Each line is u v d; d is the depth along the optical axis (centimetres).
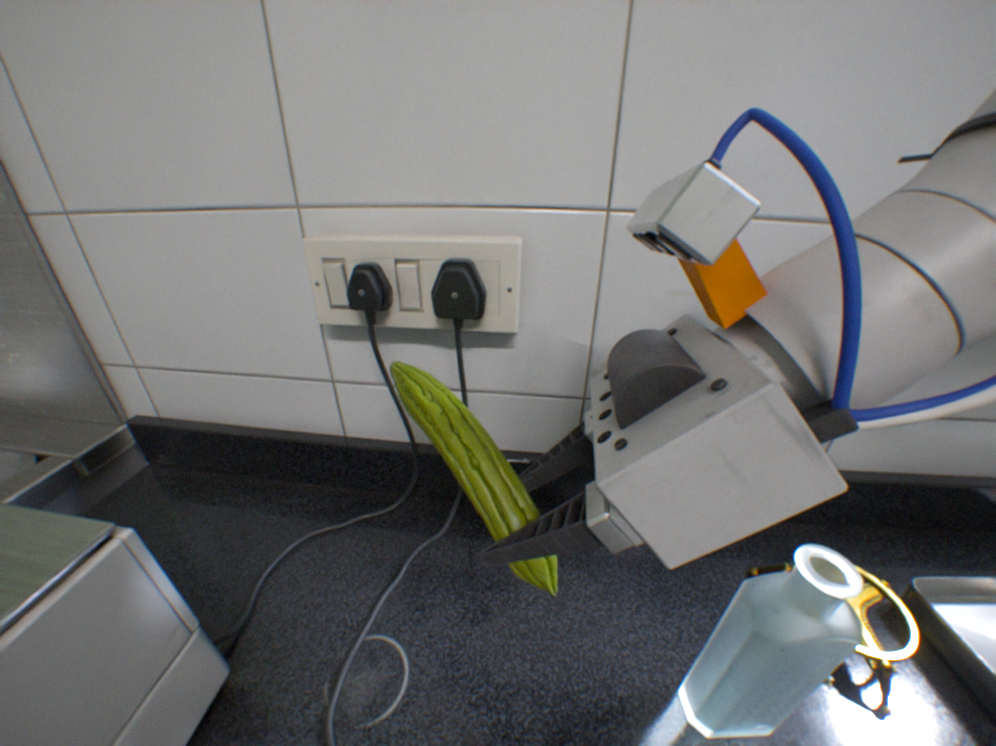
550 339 39.0
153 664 20.8
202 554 37.9
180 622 22.7
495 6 26.8
